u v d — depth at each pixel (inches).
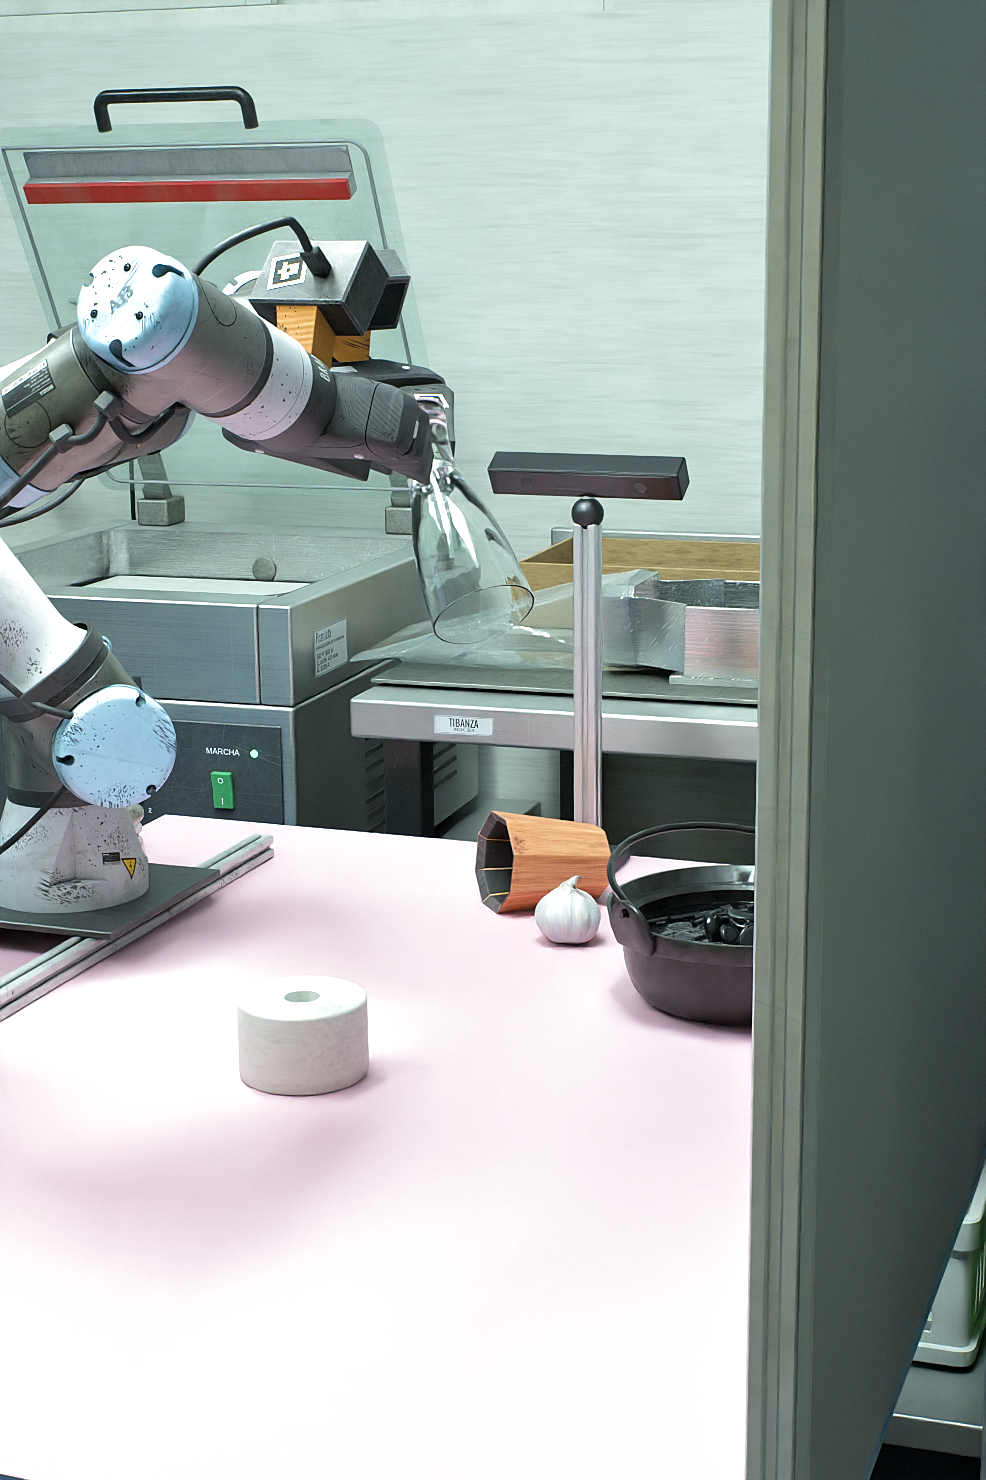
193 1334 44.35
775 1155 33.18
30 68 114.53
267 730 89.09
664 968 60.83
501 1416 41.19
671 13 103.87
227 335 45.82
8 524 60.80
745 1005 60.15
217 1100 56.27
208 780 90.42
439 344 110.97
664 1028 61.03
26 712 62.65
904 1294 42.09
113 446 47.04
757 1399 33.98
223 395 46.76
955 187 38.67
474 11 109.50
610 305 107.84
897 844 37.69
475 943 68.43
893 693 36.26
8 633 62.29
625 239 106.90
